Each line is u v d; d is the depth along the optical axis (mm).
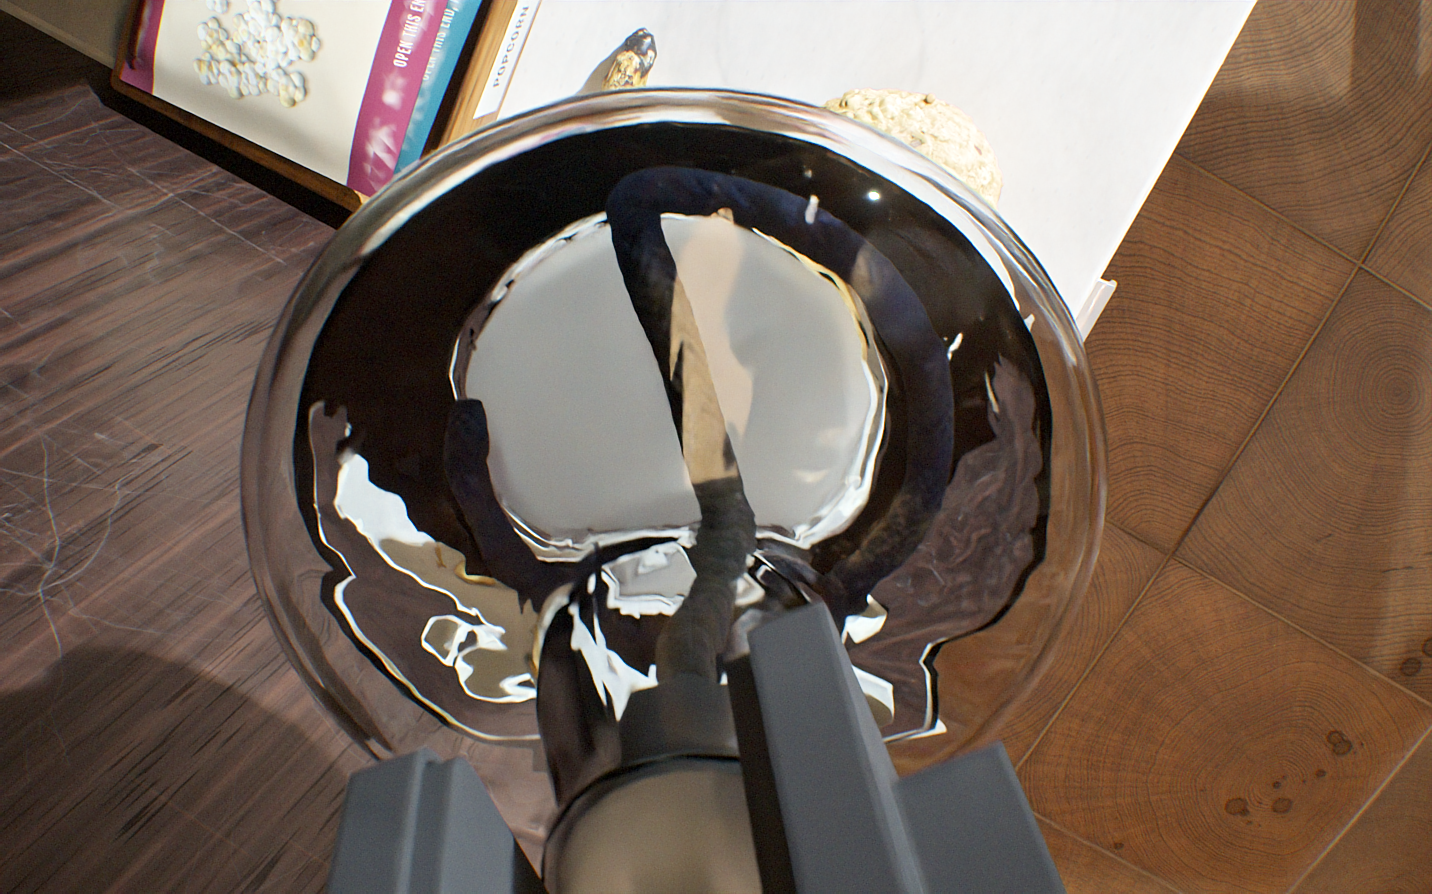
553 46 485
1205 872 1456
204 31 470
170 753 286
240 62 471
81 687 289
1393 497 1260
